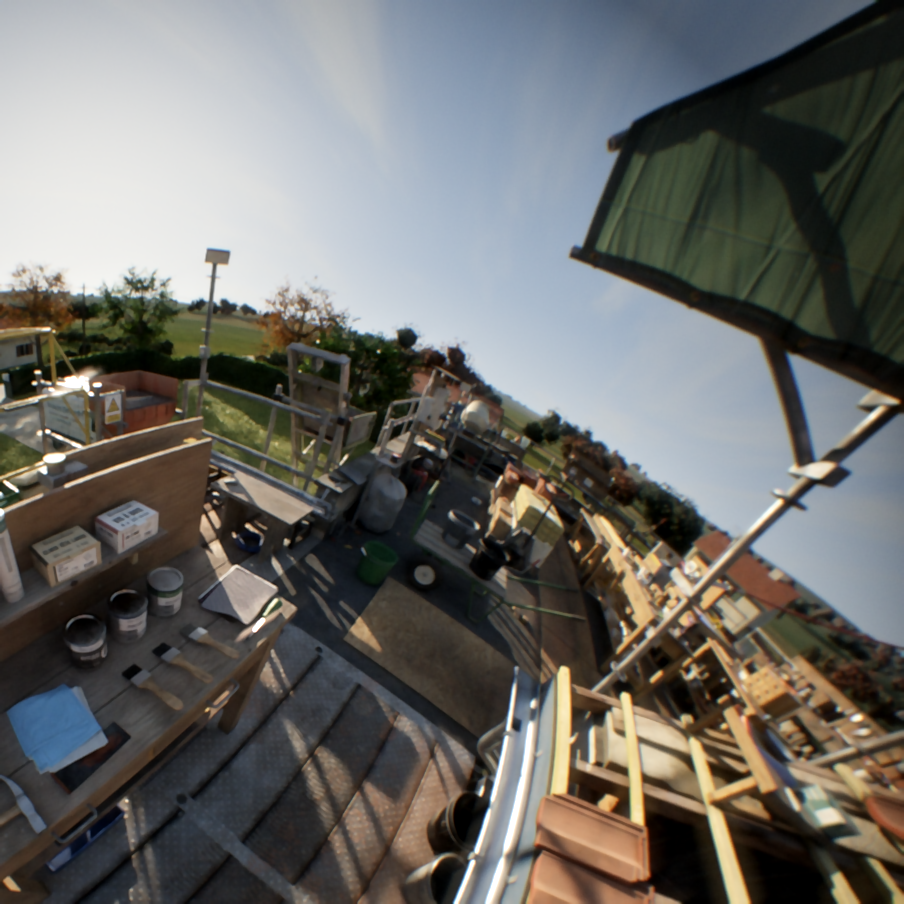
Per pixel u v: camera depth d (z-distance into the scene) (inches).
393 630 91.23
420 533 103.59
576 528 157.82
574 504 197.72
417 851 52.14
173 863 52.04
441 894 44.20
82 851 51.75
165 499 42.58
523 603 107.81
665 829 20.07
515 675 48.36
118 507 36.66
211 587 47.69
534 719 42.80
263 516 116.74
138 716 34.57
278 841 55.01
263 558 105.44
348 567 109.69
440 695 76.84
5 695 34.78
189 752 66.11
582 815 23.14
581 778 29.47
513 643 91.85
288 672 80.23
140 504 37.33
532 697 46.90
